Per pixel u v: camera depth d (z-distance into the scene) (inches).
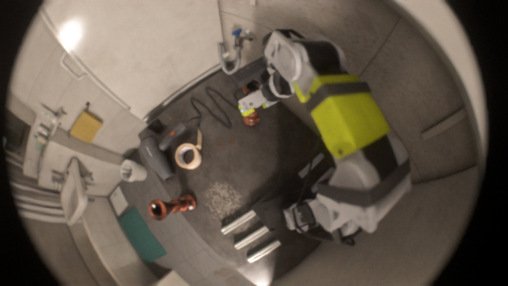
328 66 5.15
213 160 20.00
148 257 35.92
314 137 21.10
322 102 4.53
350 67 9.80
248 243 15.35
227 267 37.75
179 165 19.68
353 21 6.39
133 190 49.06
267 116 22.57
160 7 10.70
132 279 19.91
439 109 3.13
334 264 9.38
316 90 4.59
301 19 10.05
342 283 5.73
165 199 48.62
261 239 15.56
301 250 14.46
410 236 3.59
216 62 26.60
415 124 6.15
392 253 4.12
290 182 17.64
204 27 18.10
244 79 10.63
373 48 6.62
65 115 17.47
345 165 3.64
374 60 7.24
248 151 20.46
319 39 6.16
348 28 7.24
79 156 23.76
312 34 10.55
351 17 6.26
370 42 6.50
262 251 14.18
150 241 39.90
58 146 14.48
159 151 17.99
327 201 4.92
